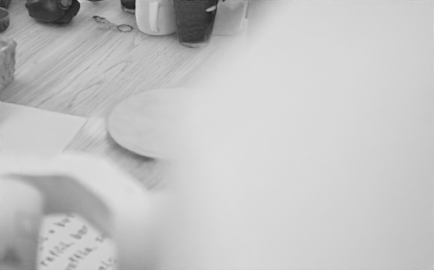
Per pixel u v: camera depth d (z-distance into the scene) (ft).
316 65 0.299
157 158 3.275
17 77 3.804
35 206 1.481
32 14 4.252
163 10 4.135
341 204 0.239
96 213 1.574
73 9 4.296
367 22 0.294
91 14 4.468
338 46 0.297
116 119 3.439
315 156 0.264
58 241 2.795
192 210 0.294
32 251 1.415
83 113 3.550
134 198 1.448
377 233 0.221
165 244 0.457
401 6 0.286
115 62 3.984
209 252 0.269
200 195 0.296
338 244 0.229
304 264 0.233
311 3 0.333
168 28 4.241
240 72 0.337
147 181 3.134
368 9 0.300
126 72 3.900
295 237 0.244
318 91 0.287
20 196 1.453
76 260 2.716
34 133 3.388
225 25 4.258
